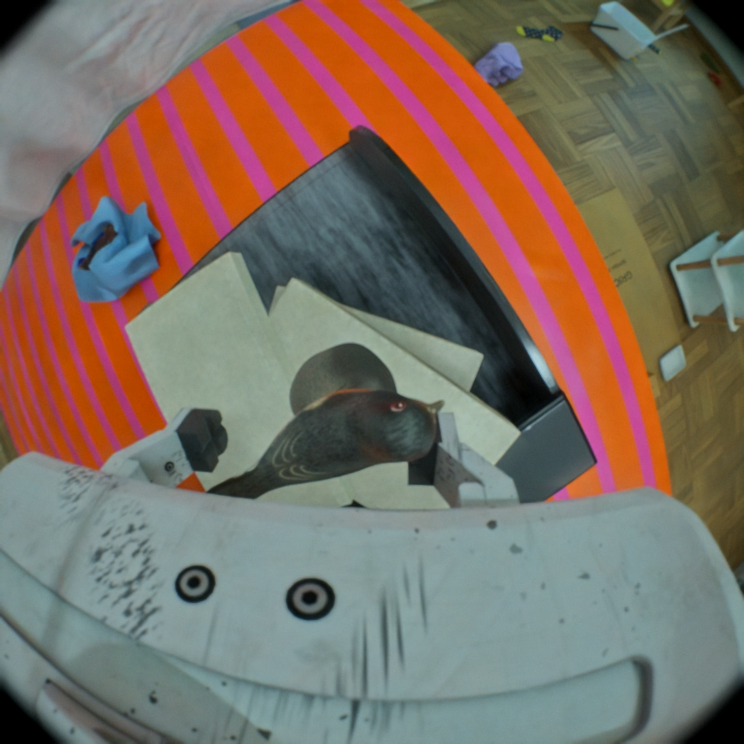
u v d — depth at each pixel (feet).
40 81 0.465
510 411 0.963
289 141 0.932
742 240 2.082
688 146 2.695
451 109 0.870
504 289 0.942
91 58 0.545
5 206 0.792
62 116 0.698
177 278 1.028
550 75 2.847
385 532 0.192
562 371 0.957
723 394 3.161
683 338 3.160
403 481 0.737
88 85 0.678
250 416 0.687
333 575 0.166
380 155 0.734
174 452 0.333
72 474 0.221
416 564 0.171
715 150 2.589
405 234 0.921
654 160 2.854
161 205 0.998
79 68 0.556
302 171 0.944
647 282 3.114
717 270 2.210
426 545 0.182
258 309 0.656
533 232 0.908
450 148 0.893
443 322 0.947
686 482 3.393
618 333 0.920
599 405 0.958
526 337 0.735
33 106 0.526
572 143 2.992
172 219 1.001
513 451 0.748
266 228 0.953
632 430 0.957
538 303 0.937
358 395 0.302
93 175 1.004
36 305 1.121
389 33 0.833
